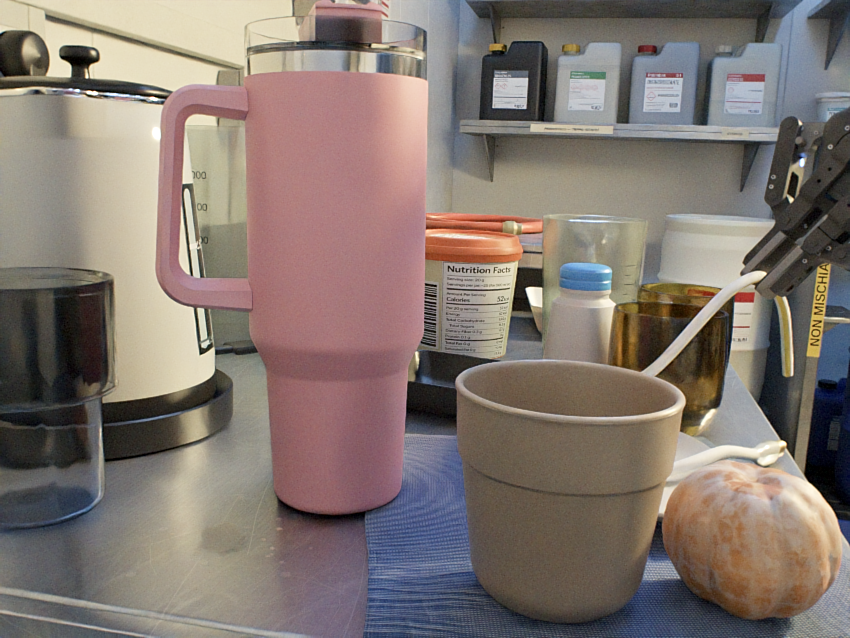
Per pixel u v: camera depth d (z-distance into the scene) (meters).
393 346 0.403
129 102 0.488
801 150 0.537
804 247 0.518
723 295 0.521
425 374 0.687
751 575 0.315
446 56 2.573
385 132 0.380
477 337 0.767
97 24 0.797
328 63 0.367
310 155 0.375
